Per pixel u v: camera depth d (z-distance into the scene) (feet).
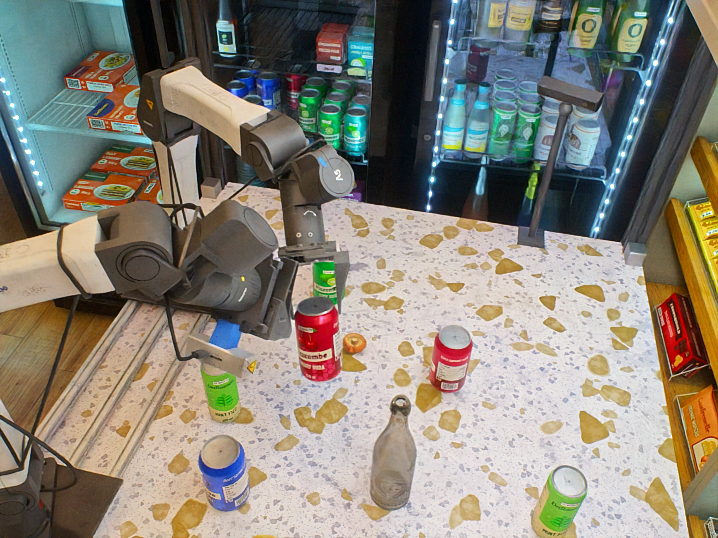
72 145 6.849
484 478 3.328
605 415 3.649
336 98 5.723
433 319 4.181
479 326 4.146
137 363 3.750
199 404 3.623
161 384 3.651
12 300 2.035
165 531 3.065
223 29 5.139
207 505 3.171
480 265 4.600
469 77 6.450
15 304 2.048
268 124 2.895
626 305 4.334
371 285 4.407
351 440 3.476
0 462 2.522
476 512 3.186
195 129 3.460
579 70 6.206
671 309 4.935
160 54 4.846
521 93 5.517
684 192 4.853
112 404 3.535
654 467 3.406
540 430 3.560
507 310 4.264
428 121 4.961
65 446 3.394
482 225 4.957
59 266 1.984
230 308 2.394
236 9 6.022
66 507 3.049
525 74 6.327
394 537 3.077
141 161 7.267
